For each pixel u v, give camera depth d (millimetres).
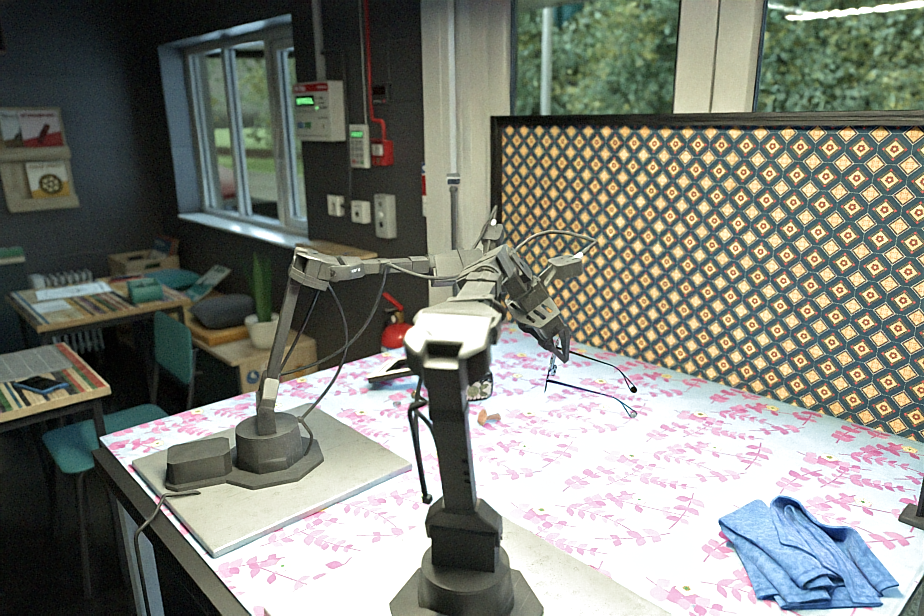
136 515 1252
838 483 1280
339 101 2757
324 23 2765
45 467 2934
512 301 1150
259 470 1289
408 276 2682
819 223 1490
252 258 3741
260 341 3227
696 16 1682
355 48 2641
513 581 987
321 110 2784
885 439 1449
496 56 2202
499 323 791
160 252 4557
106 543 2500
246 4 3218
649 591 997
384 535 1139
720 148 1623
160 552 1168
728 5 1618
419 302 2662
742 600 976
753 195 1586
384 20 2474
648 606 946
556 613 935
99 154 4403
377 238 2790
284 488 1259
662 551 1088
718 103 1684
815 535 1070
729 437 1467
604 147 1867
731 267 1663
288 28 3279
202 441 1332
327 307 3221
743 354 1685
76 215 4382
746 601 974
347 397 1702
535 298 1085
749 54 1605
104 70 4326
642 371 1849
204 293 3918
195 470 1265
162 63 4186
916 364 1404
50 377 2137
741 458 1377
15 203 4079
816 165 1471
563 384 1035
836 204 1457
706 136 1643
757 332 1647
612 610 939
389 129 2582
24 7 3977
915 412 1424
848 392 1516
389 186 2656
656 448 1423
